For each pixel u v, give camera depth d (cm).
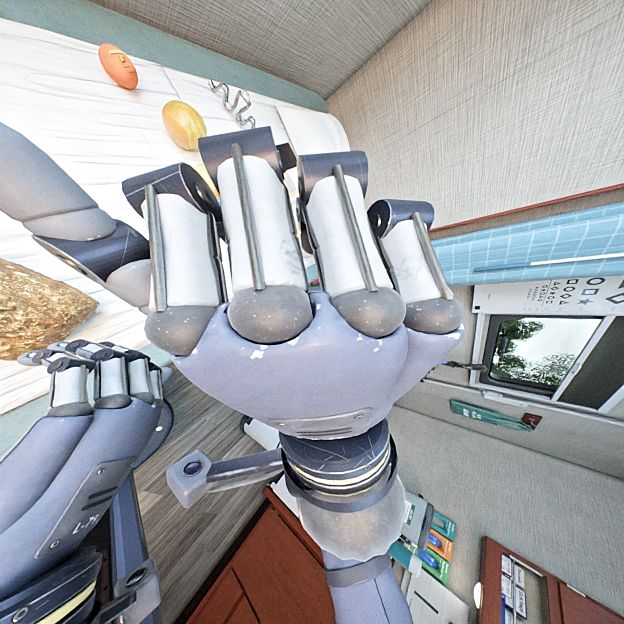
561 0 41.8
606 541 123.7
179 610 125.4
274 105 47.8
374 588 22.2
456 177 69.1
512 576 118.2
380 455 8.4
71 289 24.9
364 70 62.5
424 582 125.1
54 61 24.8
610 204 61.9
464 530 144.9
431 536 142.0
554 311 86.3
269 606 114.2
